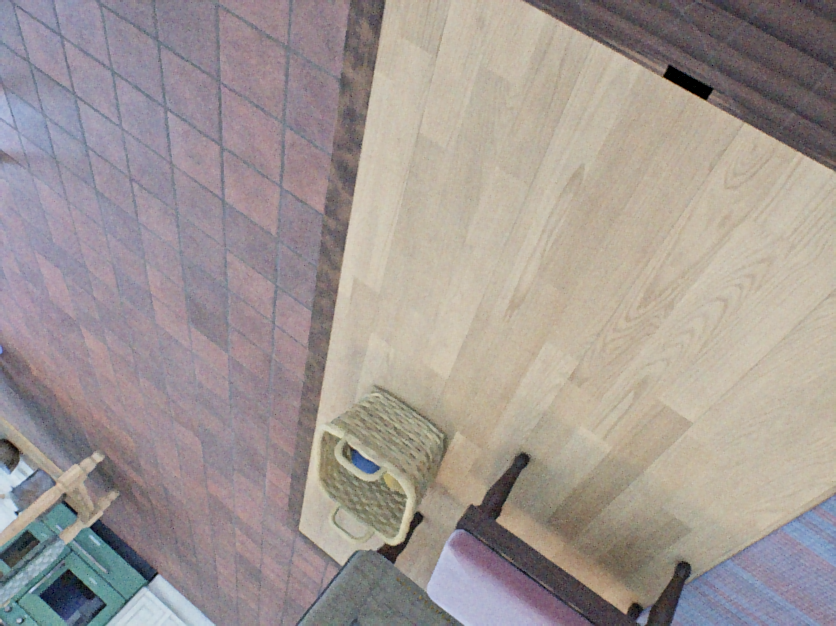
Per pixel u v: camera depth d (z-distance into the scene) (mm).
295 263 1604
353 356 1698
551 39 913
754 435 1105
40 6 1597
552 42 915
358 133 1225
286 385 2021
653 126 901
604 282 1101
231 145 1477
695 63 91
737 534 1265
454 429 1623
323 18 1121
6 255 2874
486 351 1380
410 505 1588
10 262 2898
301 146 1343
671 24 90
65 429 4261
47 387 3871
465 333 1386
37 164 2137
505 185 1103
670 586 1368
